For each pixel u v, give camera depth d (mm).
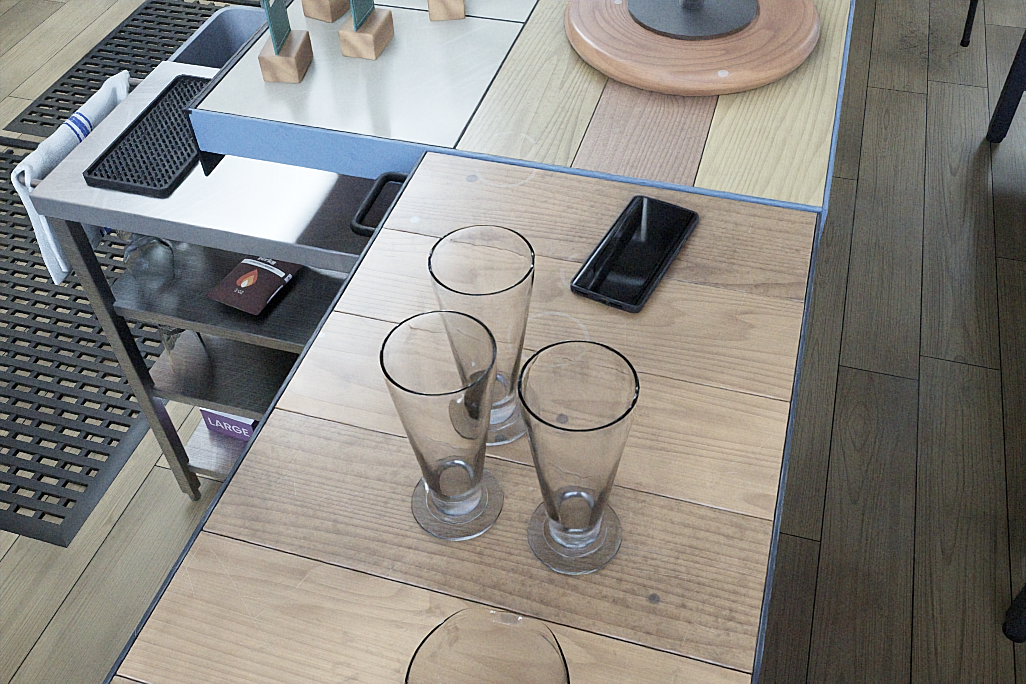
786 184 1091
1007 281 2470
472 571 772
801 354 916
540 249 1029
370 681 713
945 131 2912
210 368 1862
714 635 729
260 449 860
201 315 1647
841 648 1820
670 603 748
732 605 745
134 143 1573
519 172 1121
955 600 1879
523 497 818
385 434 867
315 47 1324
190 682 716
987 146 2855
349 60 1299
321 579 771
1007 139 2875
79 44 3413
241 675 719
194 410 2261
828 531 1991
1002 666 1787
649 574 765
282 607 755
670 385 896
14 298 2530
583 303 972
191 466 2005
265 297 1638
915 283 2475
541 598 754
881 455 2116
